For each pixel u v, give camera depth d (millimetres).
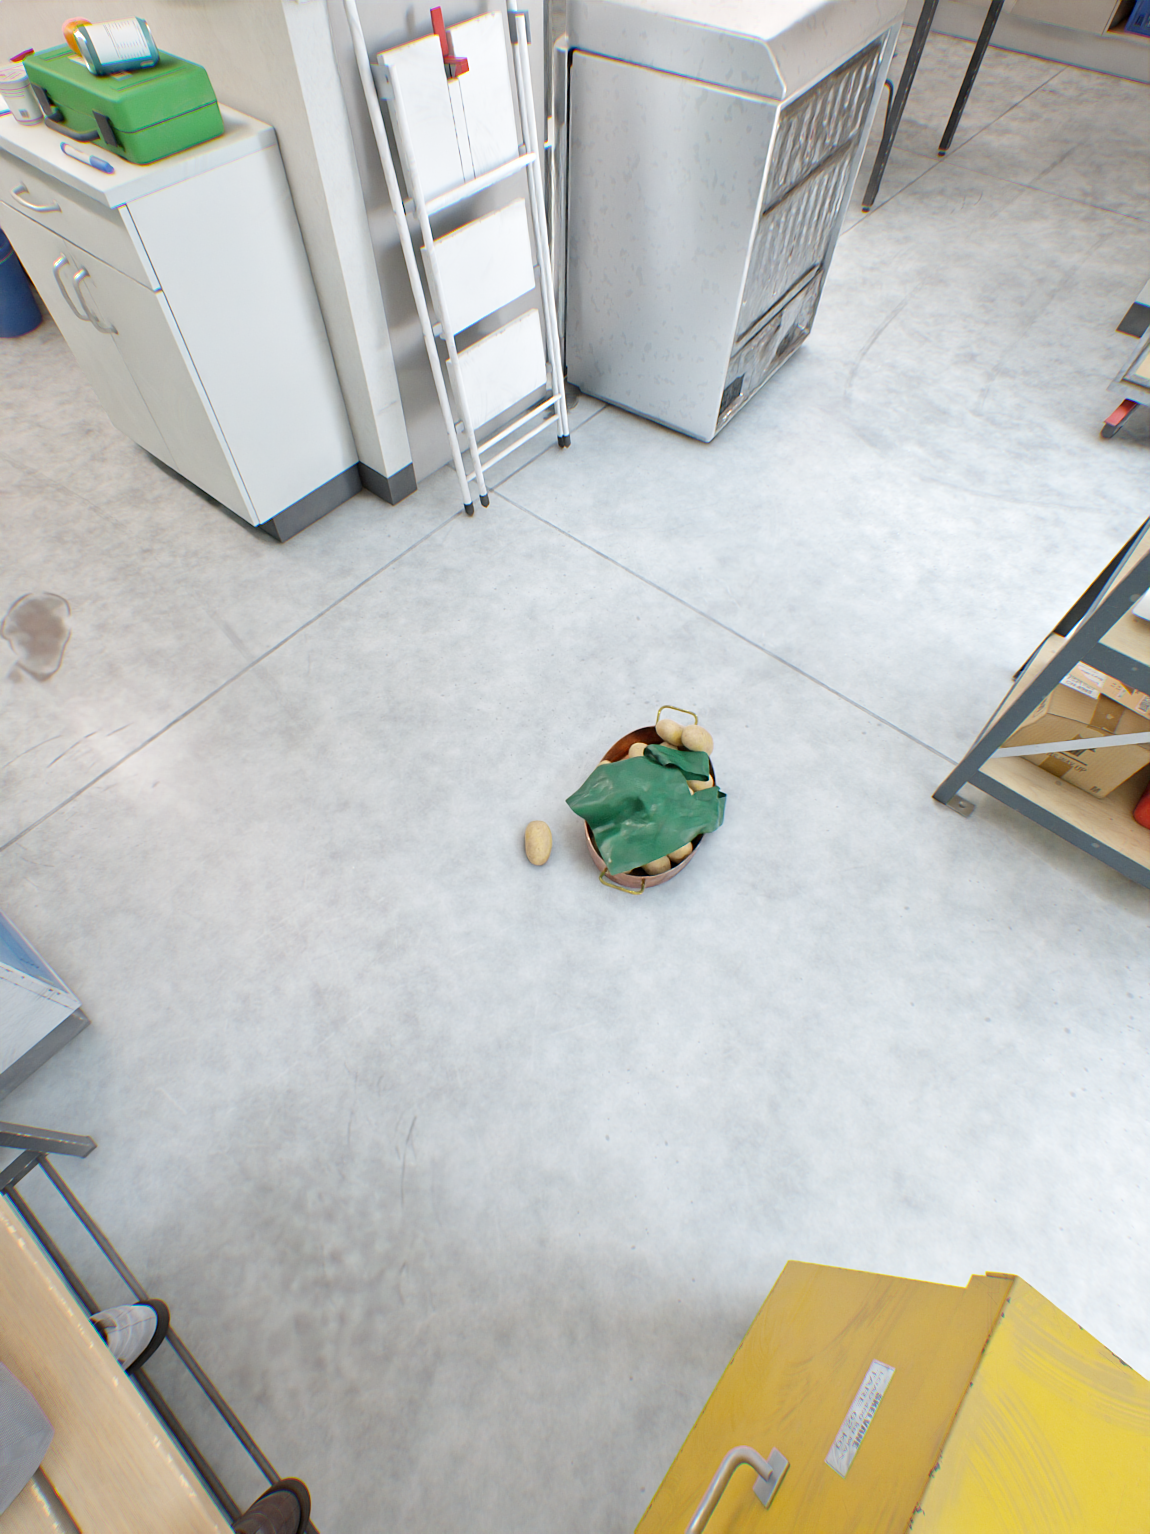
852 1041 1496
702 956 1584
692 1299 1278
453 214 1896
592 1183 1366
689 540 2229
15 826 1733
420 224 1668
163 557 2184
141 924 1613
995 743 1556
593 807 1629
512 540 2225
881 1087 1453
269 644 2016
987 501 2328
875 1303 756
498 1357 1237
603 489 2345
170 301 1604
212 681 1951
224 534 2235
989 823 1749
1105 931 1617
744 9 1733
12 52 2028
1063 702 1551
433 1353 1239
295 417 2000
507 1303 1274
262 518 2104
